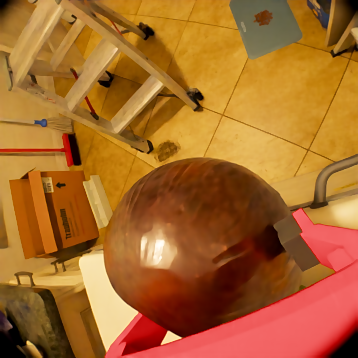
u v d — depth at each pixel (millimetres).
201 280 82
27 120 1450
